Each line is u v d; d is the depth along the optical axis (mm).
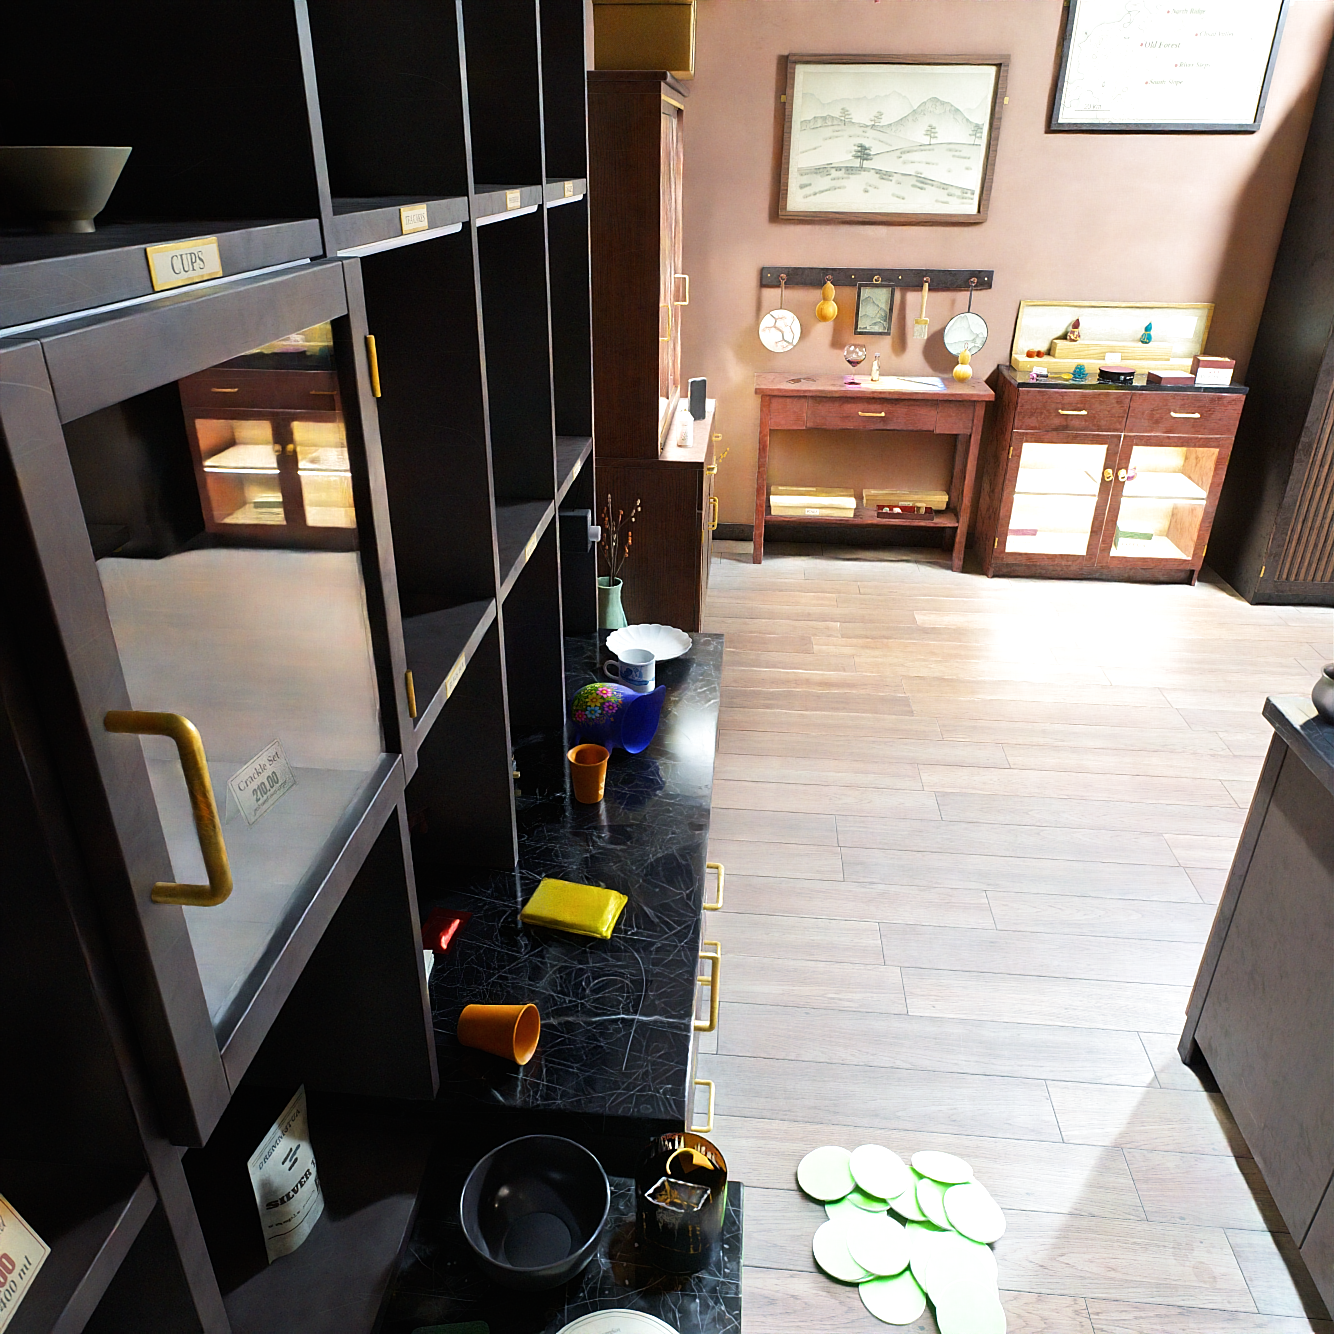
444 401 1087
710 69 4162
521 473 1502
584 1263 903
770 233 4412
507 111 1294
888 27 4043
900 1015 2269
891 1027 2237
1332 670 1751
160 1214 532
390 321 1055
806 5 4035
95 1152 514
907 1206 1829
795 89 4158
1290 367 4116
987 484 4692
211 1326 585
